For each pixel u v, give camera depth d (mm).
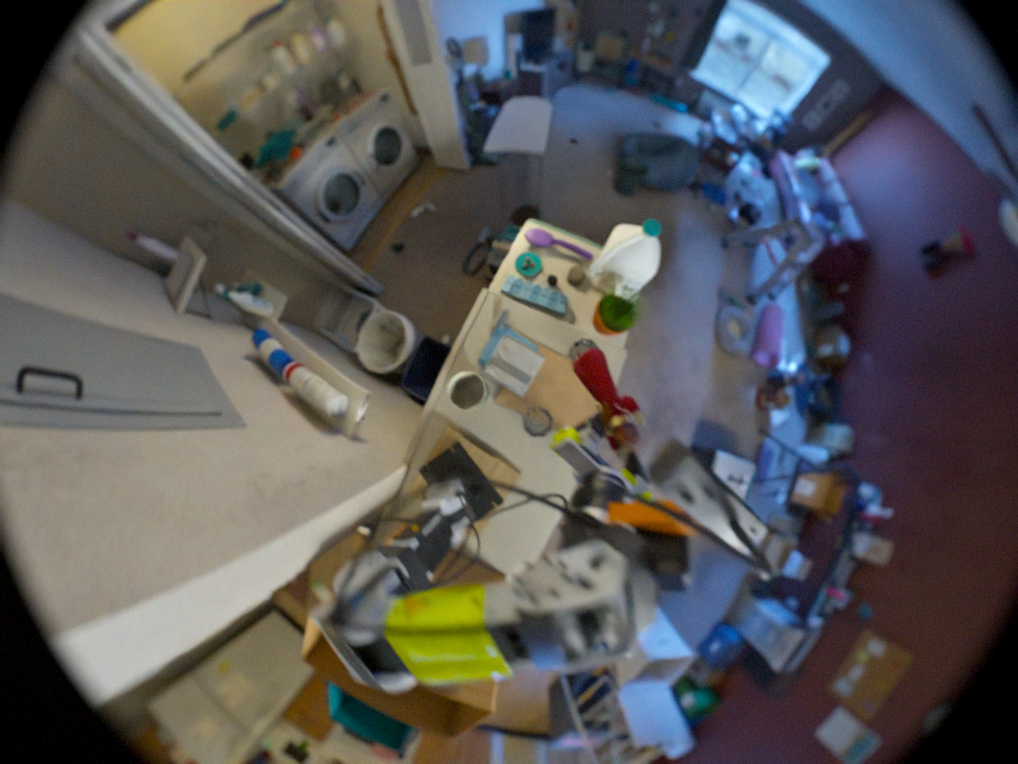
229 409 230
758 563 60
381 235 1670
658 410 1402
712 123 1623
